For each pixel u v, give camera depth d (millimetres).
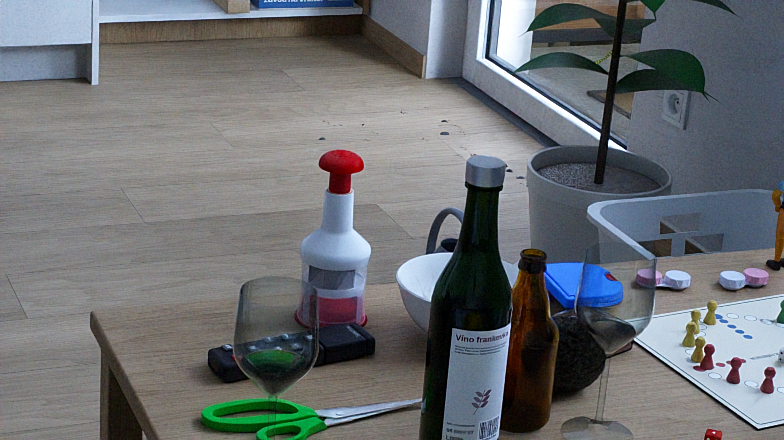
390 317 1860
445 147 3827
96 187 3430
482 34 4204
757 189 2904
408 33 4401
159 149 3673
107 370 1806
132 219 3283
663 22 3264
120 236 3199
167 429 1589
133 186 3451
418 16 4333
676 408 1706
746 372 1790
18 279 2981
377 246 3247
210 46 4457
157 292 2973
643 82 2983
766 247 2901
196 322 1812
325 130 3877
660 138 3306
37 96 3955
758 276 2011
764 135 2988
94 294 2945
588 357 1694
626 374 1771
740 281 1996
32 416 2523
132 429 1840
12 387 2604
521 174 3695
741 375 1782
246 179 3538
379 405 1650
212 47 4450
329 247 1784
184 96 4038
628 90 2953
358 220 3367
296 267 3122
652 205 2819
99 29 4389
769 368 1741
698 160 3188
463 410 1502
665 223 3307
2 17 3923
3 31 3937
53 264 3053
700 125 3173
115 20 4345
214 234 3242
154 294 2964
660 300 1959
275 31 4583
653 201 2817
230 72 4250
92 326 1814
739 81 3045
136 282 3006
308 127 3889
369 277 3104
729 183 3099
